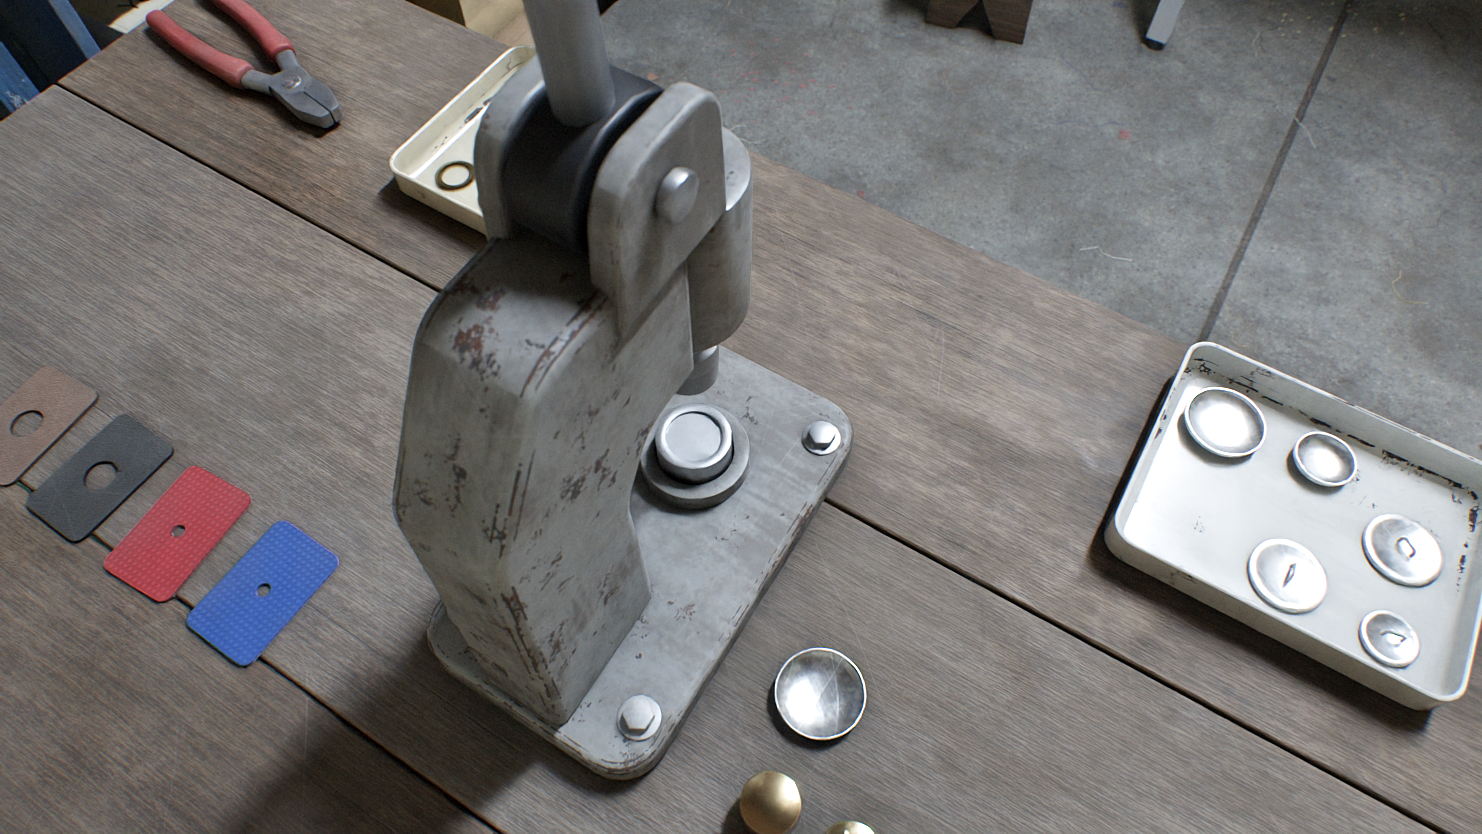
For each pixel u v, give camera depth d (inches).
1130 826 15.27
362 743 15.93
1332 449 18.50
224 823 15.29
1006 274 21.01
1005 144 67.41
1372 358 58.14
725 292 12.64
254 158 22.84
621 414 11.61
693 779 15.65
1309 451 18.52
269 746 15.90
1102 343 20.07
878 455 18.72
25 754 15.82
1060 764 15.76
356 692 16.36
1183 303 60.28
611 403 11.20
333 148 23.00
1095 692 16.36
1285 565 17.28
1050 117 68.81
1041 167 66.27
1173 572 16.76
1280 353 58.33
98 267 21.14
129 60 24.66
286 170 22.63
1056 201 64.66
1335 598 17.05
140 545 17.66
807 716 16.12
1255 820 15.31
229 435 18.95
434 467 10.49
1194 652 16.71
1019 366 19.78
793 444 18.03
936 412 19.21
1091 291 60.75
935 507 18.15
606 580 13.89
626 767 15.10
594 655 15.00
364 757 15.82
